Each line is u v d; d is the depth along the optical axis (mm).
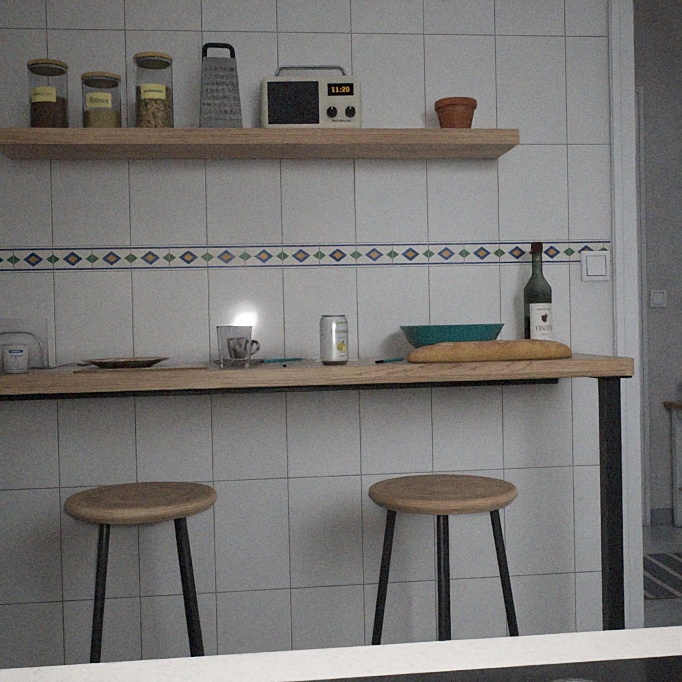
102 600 1835
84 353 2335
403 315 2428
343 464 2416
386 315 2423
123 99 2337
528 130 2460
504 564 1943
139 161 2344
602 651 308
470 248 2446
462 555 2456
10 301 2312
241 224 2376
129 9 2335
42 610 2332
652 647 311
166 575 2367
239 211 2375
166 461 2362
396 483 2021
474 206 2446
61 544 2335
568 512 2489
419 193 2429
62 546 2335
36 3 2309
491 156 2415
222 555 2382
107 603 2350
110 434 2345
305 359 2390
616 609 2069
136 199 2344
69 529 2337
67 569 2337
